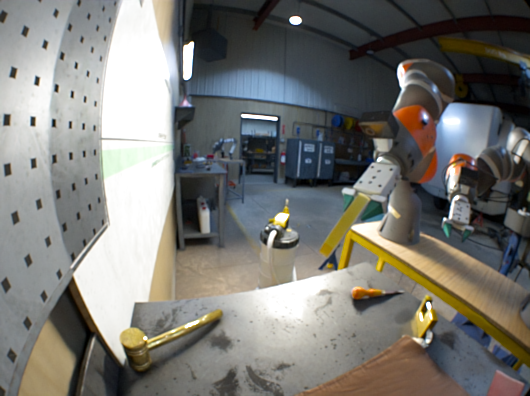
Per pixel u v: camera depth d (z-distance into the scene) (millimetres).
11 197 79
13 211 81
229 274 1875
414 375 185
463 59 3280
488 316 235
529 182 3488
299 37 5502
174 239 2131
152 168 774
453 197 424
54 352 107
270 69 5569
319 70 6041
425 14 2430
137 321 327
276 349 302
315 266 2040
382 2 2808
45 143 124
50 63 99
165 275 1167
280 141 6267
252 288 1687
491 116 1436
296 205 4245
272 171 9585
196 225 2518
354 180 6985
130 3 237
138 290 428
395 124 294
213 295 1565
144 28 388
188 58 2055
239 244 2490
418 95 383
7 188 74
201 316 373
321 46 5808
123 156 394
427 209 4269
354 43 5487
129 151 440
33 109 95
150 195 722
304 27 4959
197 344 302
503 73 2147
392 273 1806
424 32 3035
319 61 5948
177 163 2853
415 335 274
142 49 425
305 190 5754
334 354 280
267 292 463
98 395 119
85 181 220
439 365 179
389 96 7319
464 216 358
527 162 225
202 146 5591
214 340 316
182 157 4345
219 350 294
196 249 2300
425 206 4565
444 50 1784
